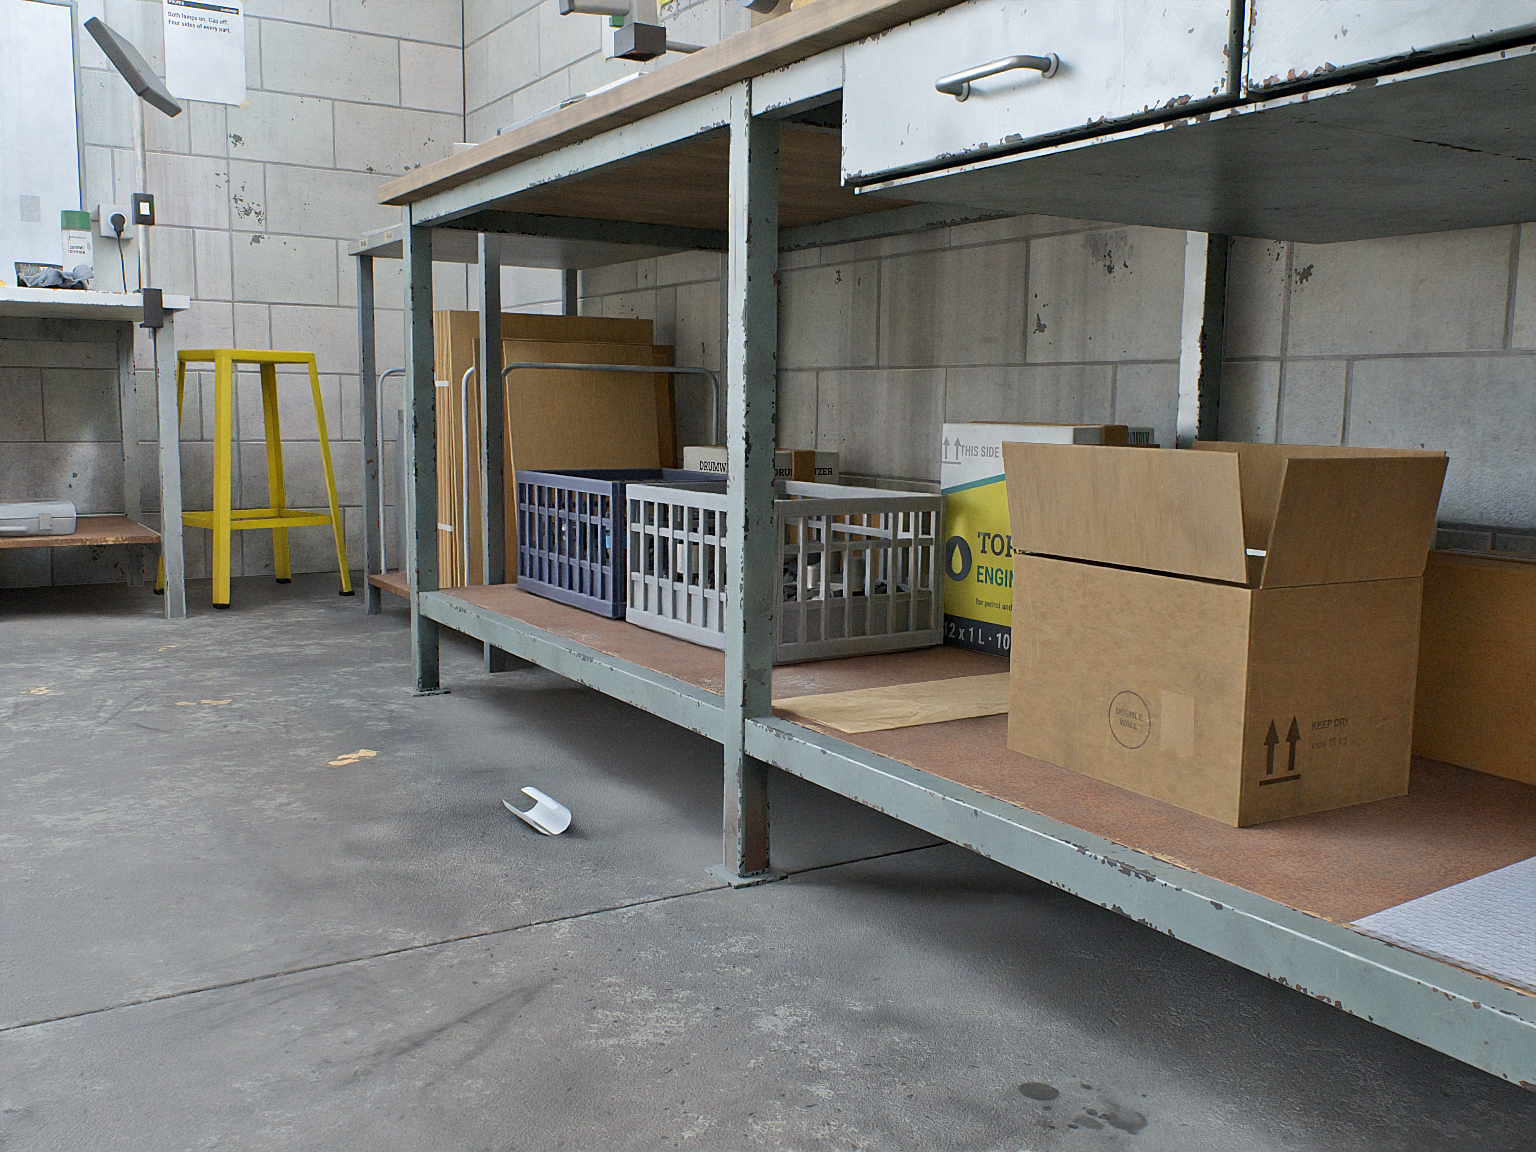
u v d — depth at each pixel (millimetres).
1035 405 2226
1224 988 1299
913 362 2488
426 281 2452
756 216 1477
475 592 2513
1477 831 1164
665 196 2314
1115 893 1074
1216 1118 1061
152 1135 1017
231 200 4004
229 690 2548
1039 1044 1179
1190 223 1519
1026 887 1563
